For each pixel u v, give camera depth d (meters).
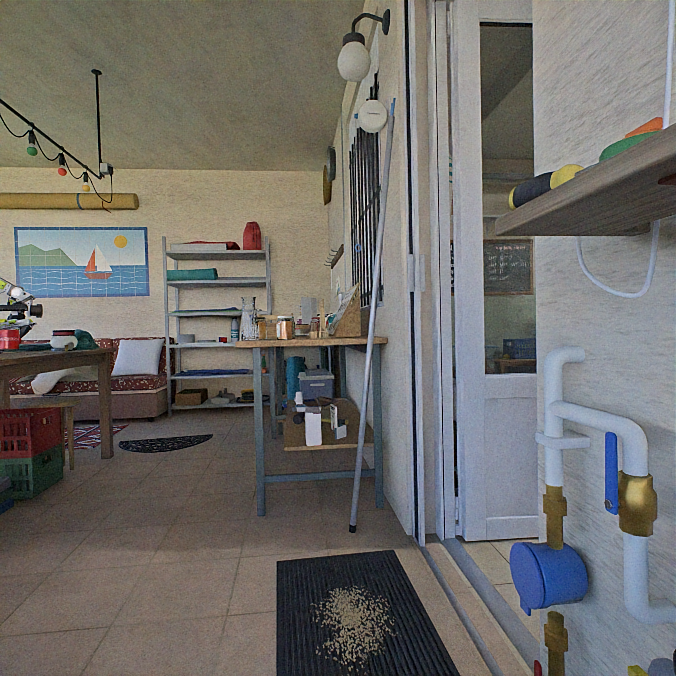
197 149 4.210
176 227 4.735
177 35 2.583
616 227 0.500
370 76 2.376
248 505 2.094
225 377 4.386
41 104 3.318
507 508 1.699
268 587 1.424
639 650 0.569
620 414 0.591
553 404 0.650
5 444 2.434
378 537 1.744
